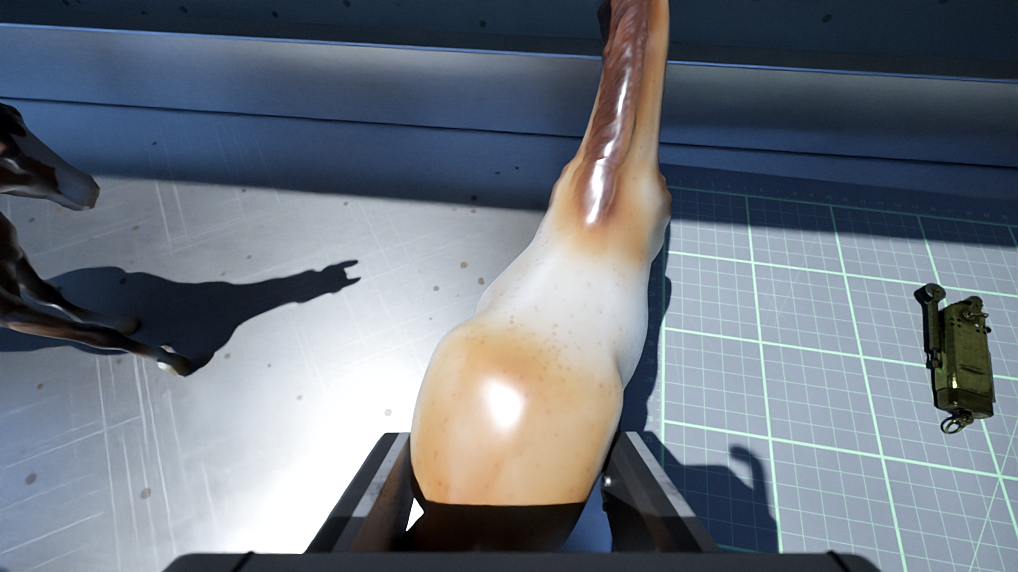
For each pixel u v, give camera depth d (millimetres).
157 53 289
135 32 278
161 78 307
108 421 225
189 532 201
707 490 202
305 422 223
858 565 56
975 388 208
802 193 278
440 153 305
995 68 243
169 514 205
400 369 235
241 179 298
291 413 225
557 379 99
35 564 197
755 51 255
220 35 274
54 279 265
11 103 339
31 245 277
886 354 229
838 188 280
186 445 219
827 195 277
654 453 210
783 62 250
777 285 249
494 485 96
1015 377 222
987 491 199
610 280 118
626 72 120
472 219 278
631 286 123
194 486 210
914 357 228
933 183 283
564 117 295
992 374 214
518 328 106
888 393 220
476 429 98
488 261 264
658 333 237
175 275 264
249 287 260
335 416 224
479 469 97
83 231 281
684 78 261
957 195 275
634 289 123
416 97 295
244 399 229
